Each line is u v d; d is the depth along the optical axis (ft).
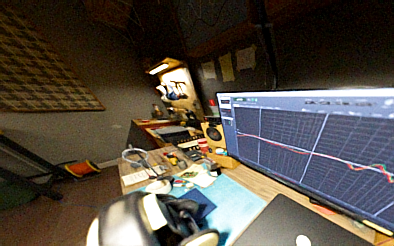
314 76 1.276
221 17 1.405
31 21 2.876
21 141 3.469
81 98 3.831
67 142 4.066
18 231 2.584
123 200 0.496
